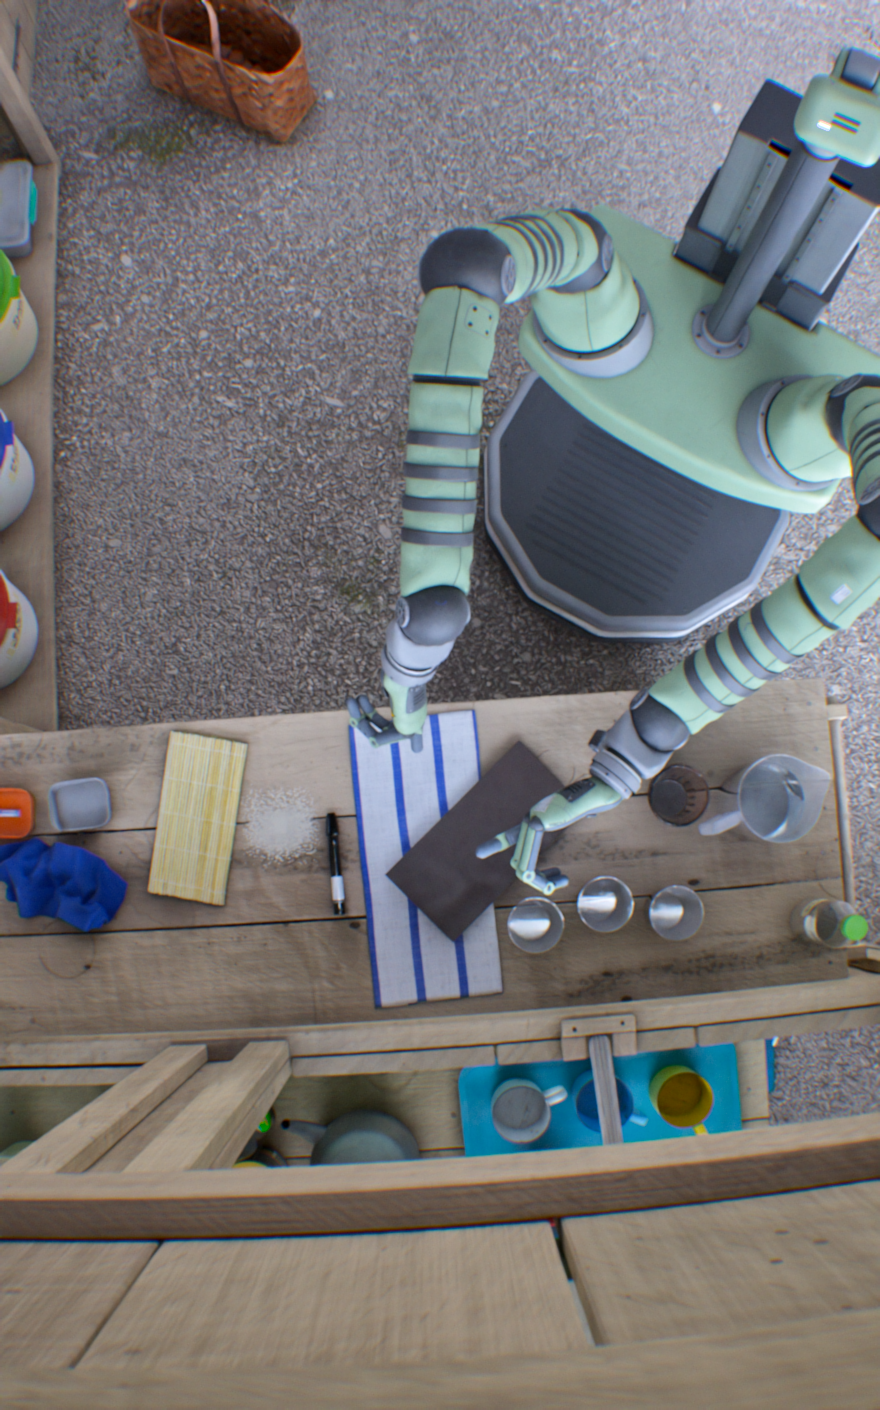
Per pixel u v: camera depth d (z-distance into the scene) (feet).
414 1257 2.479
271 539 9.209
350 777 6.281
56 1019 6.142
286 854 6.239
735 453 6.069
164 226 9.488
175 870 6.194
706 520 8.364
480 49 9.677
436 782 6.269
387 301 9.422
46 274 9.155
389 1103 6.445
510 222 4.714
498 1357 1.492
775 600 4.518
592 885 6.233
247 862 6.234
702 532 8.355
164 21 9.223
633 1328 1.973
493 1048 5.297
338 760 6.290
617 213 6.209
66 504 9.241
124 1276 2.409
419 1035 5.306
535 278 4.719
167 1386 1.435
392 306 9.417
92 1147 3.406
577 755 6.299
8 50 8.573
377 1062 5.288
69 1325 2.115
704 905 6.221
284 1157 6.449
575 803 4.877
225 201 9.512
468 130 9.590
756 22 9.736
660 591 8.310
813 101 3.708
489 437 8.441
